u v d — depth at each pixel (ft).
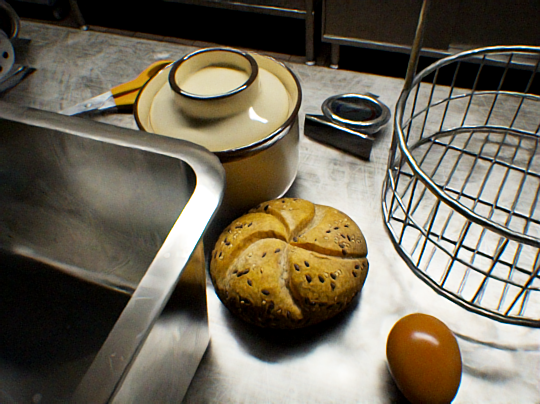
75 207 0.901
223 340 1.024
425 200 1.251
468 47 5.310
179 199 0.770
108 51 1.813
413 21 5.213
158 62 1.672
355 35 5.577
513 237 0.824
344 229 1.014
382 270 1.118
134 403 0.658
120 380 0.488
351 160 1.362
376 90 1.569
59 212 0.935
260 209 1.088
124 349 0.509
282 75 1.191
